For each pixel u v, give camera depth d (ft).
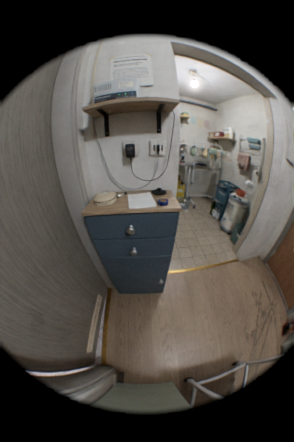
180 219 6.476
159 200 1.514
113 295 3.172
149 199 1.652
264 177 2.311
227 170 5.995
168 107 1.028
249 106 1.961
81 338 1.349
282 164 1.384
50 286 1.112
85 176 1.634
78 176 1.411
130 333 2.212
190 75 1.876
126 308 2.842
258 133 2.514
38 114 0.527
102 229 1.614
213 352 1.404
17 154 0.530
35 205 0.980
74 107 0.809
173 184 1.987
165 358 1.555
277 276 2.396
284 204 2.173
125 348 1.824
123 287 2.767
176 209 1.453
